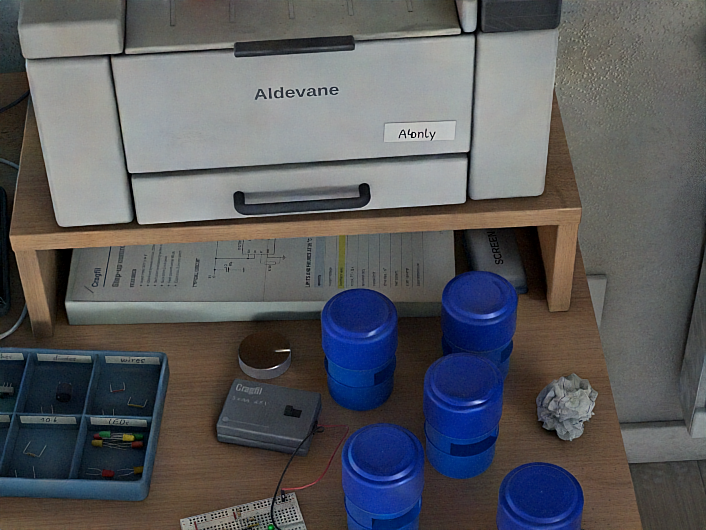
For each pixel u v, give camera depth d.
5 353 1.214
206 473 1.153
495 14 1.059
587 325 1.250
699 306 1.820
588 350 1.232
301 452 1.158
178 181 1.135
